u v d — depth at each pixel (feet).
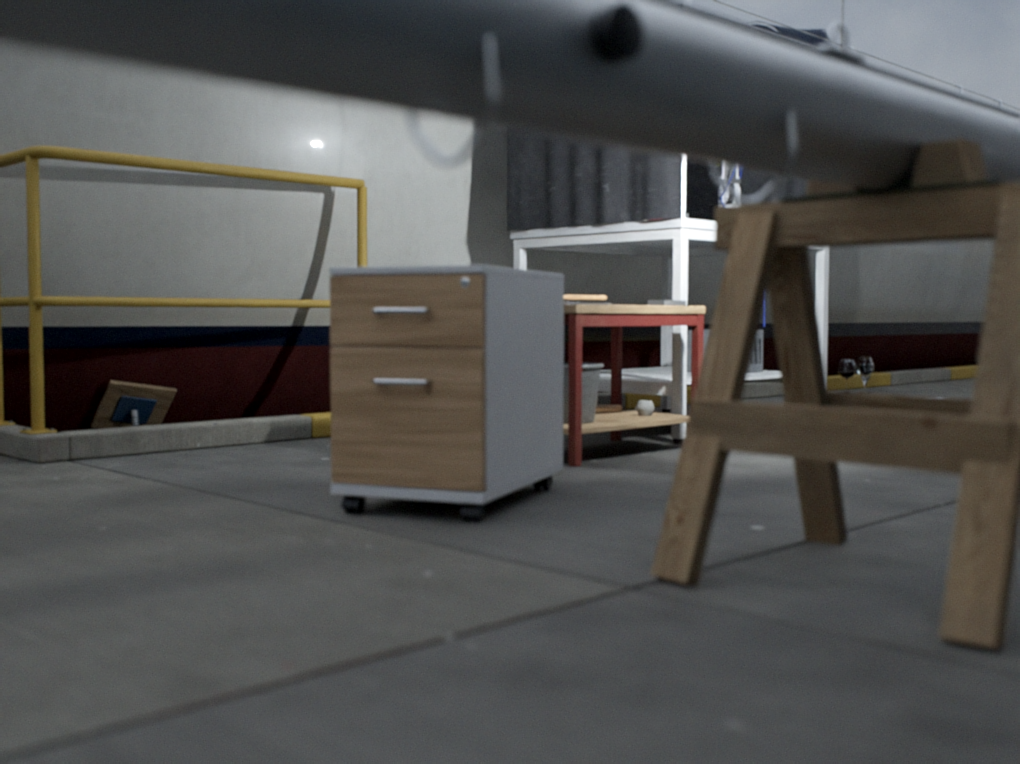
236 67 3.347
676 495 6.706
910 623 5.748
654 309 12.491
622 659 5.140
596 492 9.998
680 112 4.741
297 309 15.694
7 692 4.680
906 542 7.806
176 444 12.959
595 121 4.437
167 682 4.810
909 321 26.268
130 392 15.311
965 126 6.655
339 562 7.152
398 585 6.544
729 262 6.958
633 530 8.230
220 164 13.374
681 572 6.518
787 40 5.525
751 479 10.804
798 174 5.701
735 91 4.970
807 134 5.450
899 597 6.279
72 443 12.099
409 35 3.672
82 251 14.034
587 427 11.897
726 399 6.666
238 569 6.951
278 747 4.088
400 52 3.670
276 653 5.225
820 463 7.563
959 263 27.123
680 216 13.552
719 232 7.163
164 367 15.373
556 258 17.786
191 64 3.262
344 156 15.291
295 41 3.397
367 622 5.755
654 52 4.554
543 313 9.614
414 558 7.272
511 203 15.566
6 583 6.581
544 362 9.667
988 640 5.238
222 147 14.419
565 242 15.001
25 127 13.309
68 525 8.398
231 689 4.721
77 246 13.983
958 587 5.406
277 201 14.945
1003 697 4.634
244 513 8.916
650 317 12.489
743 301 6.795
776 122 5.241
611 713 4.442
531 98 4.147
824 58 5.639
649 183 13.809
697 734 4.220
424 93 3.826
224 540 7.846
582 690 4.714
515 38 3.999
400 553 7.424
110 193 13.925
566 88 4.238
